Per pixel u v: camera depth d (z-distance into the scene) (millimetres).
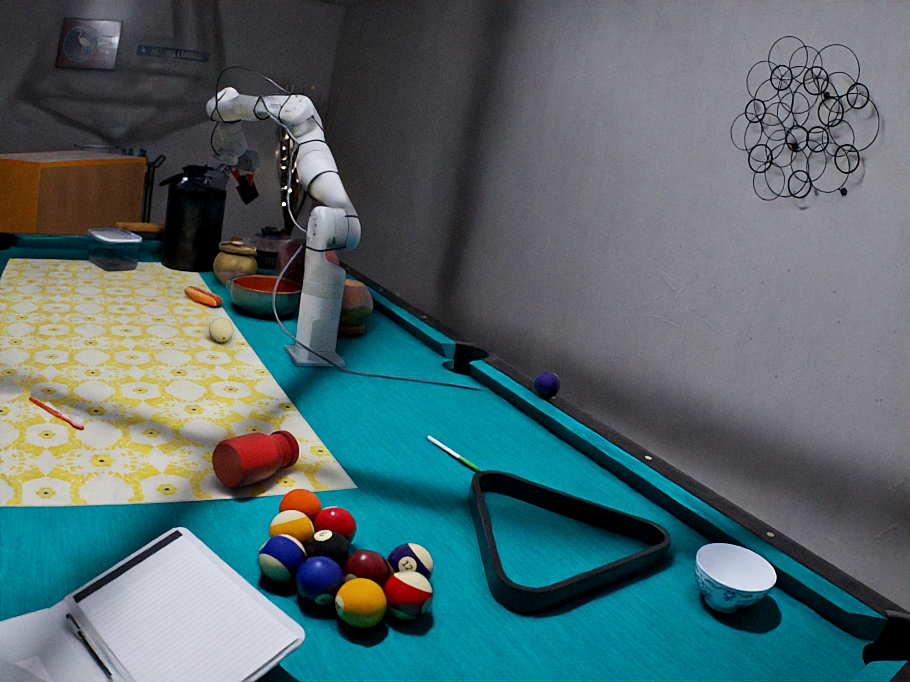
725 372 2218
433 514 964
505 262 3306
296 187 5220
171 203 2025
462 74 3651
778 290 2035
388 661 649
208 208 2044
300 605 708
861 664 704
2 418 919
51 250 2037
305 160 1522
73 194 2509
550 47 3002
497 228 3364
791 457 1977
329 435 1152
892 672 628
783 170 2002
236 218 5338
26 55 3974
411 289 4110
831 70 1805
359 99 4853
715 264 2256
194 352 1401
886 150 1667
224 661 543
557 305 2977
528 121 3151
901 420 1645
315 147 1541
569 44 2888
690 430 2343
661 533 953
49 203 2363
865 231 1753
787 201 1995
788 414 1995
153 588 612
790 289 1996
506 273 3298
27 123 4165
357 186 4829
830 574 861
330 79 5356
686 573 907
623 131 2625
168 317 1595
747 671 695
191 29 4616
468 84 3598
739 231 2165
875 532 1688
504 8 3309
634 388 2583
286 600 711
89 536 720
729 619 802
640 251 2560
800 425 1955
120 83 4471
